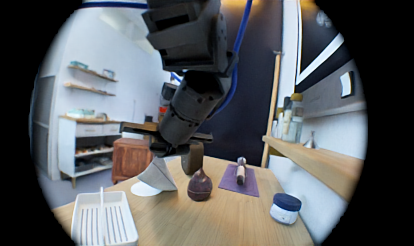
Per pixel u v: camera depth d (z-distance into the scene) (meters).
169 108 0.209
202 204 0.329
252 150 0.951
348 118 0.222
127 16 2.159
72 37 1.464
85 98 1.801
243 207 0.336
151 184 0.317
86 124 1.521
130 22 2.321
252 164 0.950
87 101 1.835
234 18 0.988
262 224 0.275
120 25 2.662
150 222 0.244
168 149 0.287
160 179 0.319
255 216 0.303
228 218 0.287
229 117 0.997
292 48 0.657
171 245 0.201
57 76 1.438
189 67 0.167
